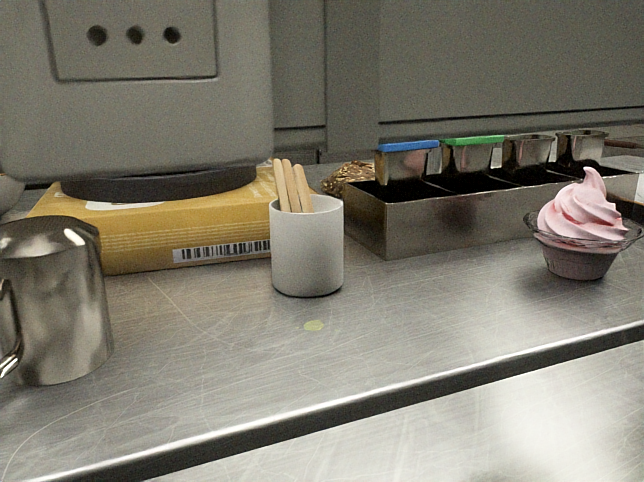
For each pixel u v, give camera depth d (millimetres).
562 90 234
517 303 434
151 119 164
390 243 520
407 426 291
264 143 180
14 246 306
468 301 439
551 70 228
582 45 230
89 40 152
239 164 181
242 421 297
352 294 454
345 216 602
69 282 320
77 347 333
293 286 445
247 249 532
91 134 159
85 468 266
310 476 257
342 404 315
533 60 223
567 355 379
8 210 661
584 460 265
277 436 302
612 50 238
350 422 320
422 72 205
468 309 425
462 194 538
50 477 260
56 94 153
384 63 198
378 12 190
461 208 540
